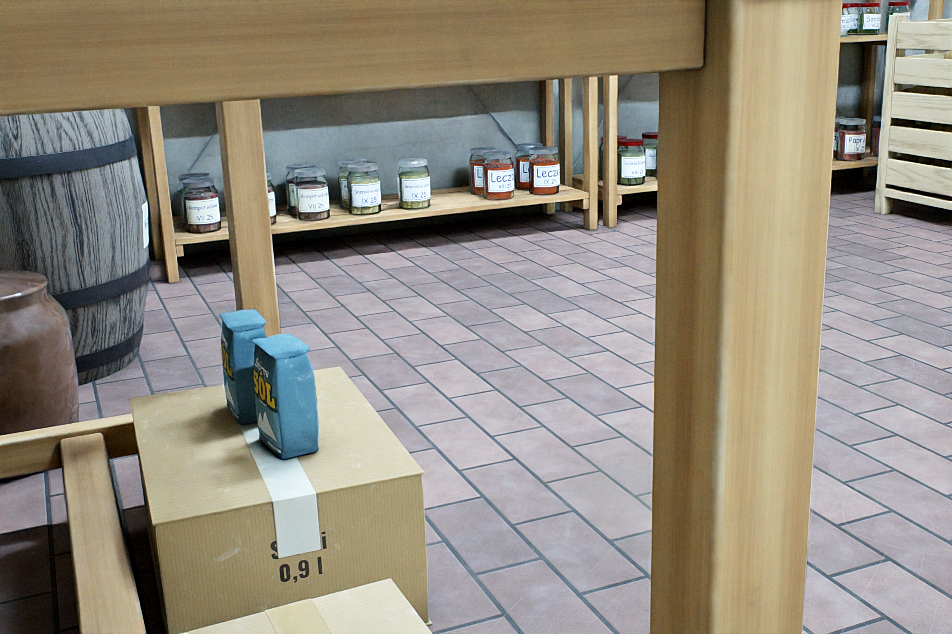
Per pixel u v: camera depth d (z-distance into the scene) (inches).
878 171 133.80
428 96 132.72
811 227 16.94
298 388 47.91
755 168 16.22
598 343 88.43
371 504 46.59
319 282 110.84
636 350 86.38
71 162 77.17
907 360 81.95
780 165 16.39
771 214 16.56
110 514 49.53
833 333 88.92
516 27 14.79
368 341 91.01
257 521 44.87
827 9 16.00
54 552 57.24
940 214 133.14
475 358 85.78
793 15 15.78
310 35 13.72
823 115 16.47
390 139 132.21
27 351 64.52
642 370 81.75
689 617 18.96
